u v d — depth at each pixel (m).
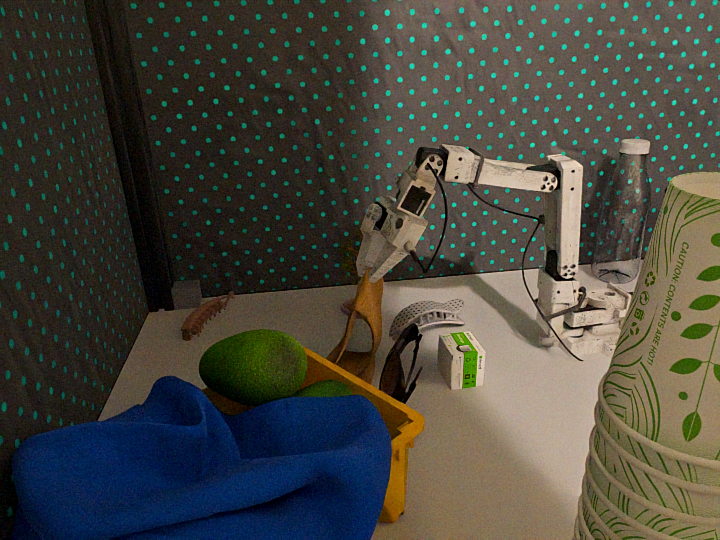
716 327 0.210
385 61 0.808
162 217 0.850
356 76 0.811
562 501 0.493
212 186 0.846
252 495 0.342
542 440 0.568
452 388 0.653
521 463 0.539
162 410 0.464
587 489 0.292
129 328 0.767
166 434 0.417
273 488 0.343
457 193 0.905
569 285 0.664
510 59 0.831
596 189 0.936
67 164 0.600
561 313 0.679
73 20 0.654
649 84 0.876
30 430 0.473
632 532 0.259
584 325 0.702
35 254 0.509
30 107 0.524
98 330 0.650
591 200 0.943
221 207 0.861
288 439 0.429
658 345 0.228
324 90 0.813
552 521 0.474
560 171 0.625
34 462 0.389
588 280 0.928
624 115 0.891
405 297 0.892
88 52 0.696
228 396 0.467
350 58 0.800
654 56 0.860
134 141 0.767
